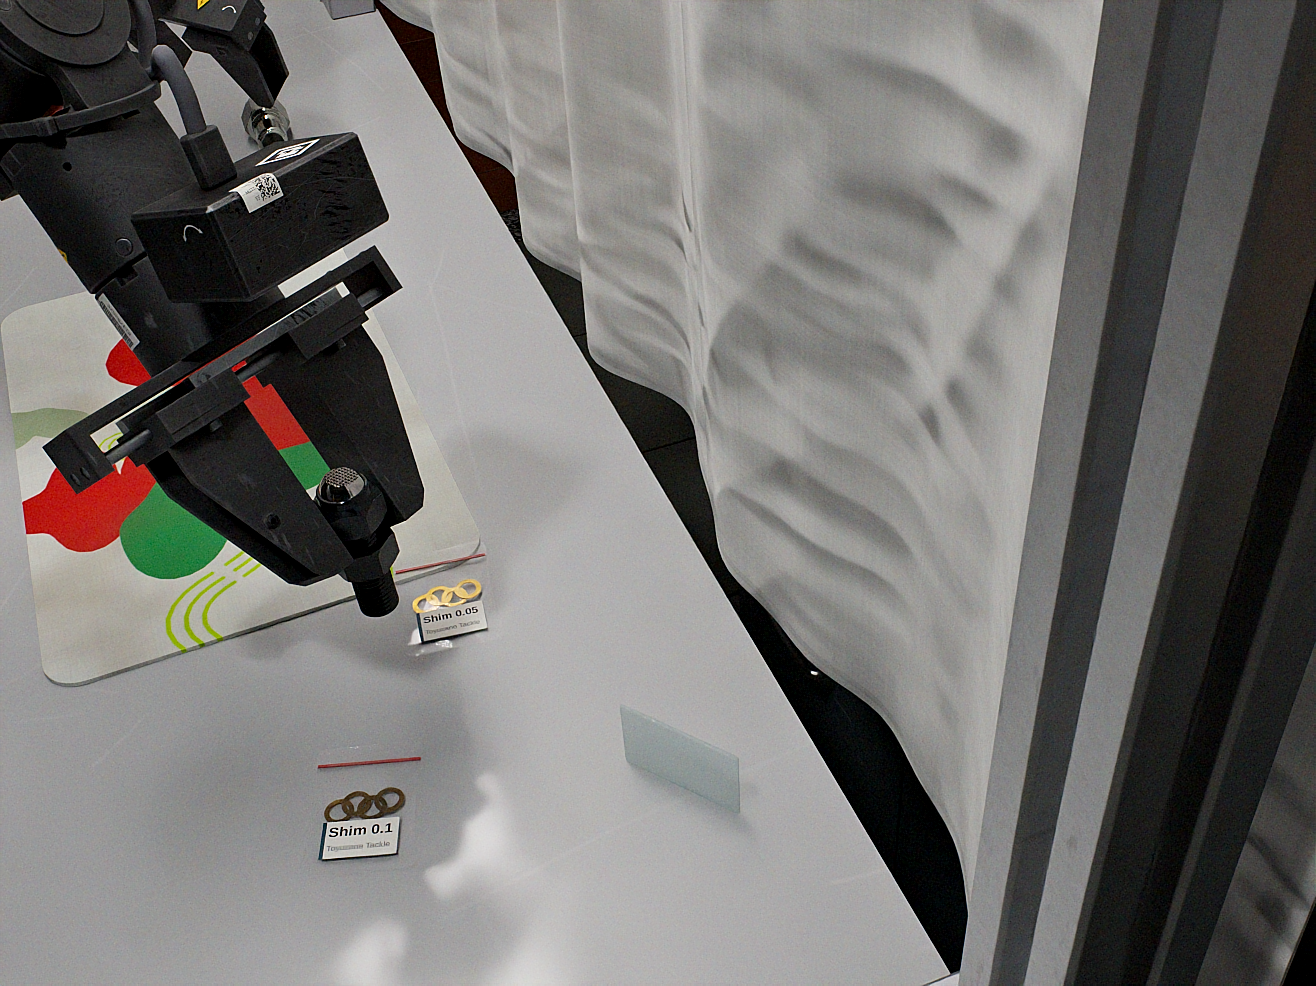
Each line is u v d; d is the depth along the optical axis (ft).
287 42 3.724
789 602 2.041
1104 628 0.852
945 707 1.726
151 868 1.848
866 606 1.876
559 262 2.833
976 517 1.492
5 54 1.596
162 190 1.672
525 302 2.770
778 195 1.651
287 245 1.534
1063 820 0.976
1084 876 0.970
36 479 2.435
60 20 1.621
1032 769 1.008
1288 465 0.781
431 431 2.488
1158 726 0.867
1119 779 0.893
